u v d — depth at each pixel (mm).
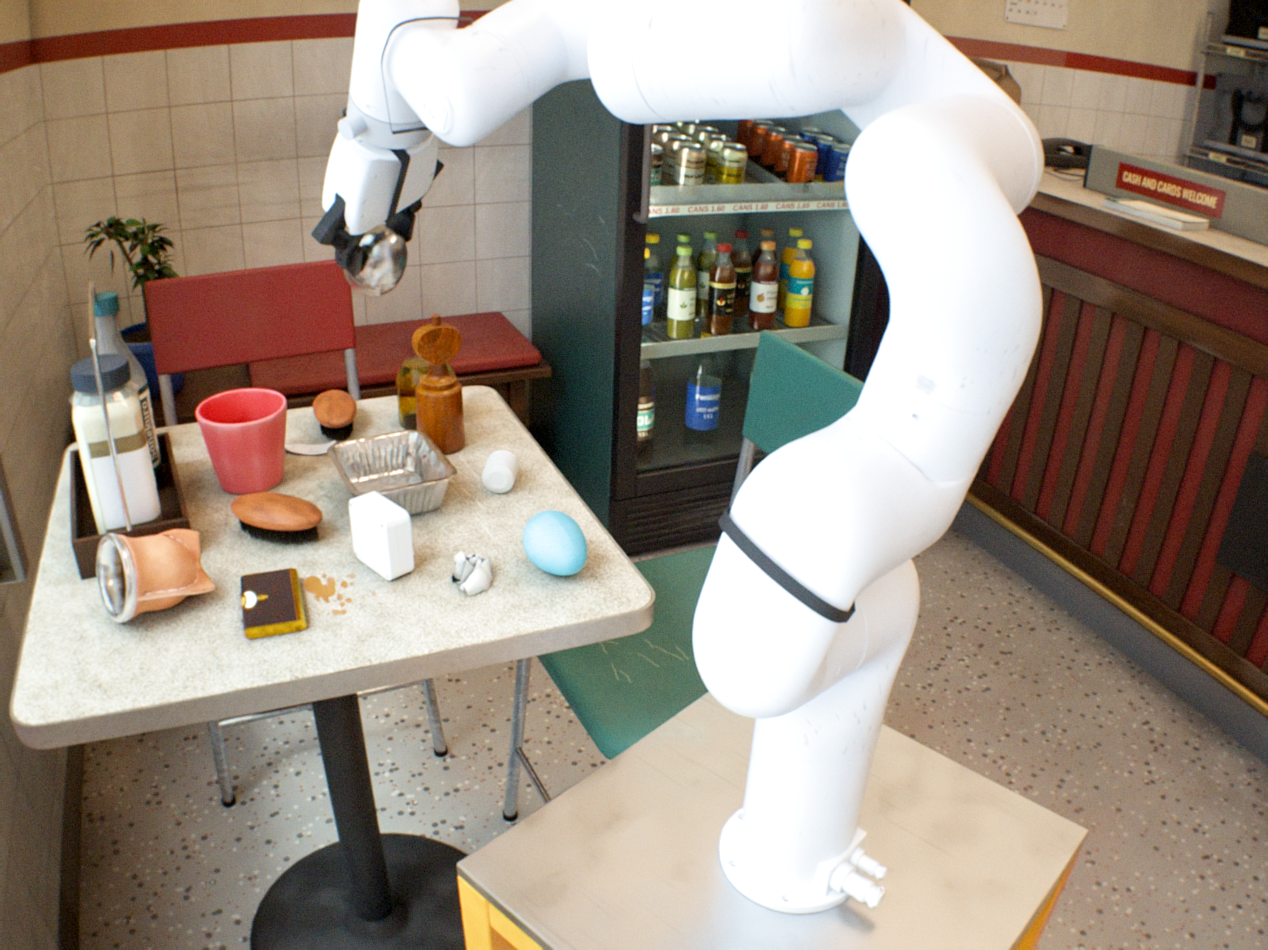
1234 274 1612
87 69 1974
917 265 484
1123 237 1841
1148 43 3196
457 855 1525
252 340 1679
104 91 2013
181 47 2046
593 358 2288
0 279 1543
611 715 1169
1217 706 1858
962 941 715
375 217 838
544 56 688
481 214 2533
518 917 732
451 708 1881
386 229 906
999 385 522
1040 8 2942
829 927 730
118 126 2061
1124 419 1981
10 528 1222
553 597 932
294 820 1584
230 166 2216
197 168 2184
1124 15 3098
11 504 1245
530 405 2837
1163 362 1851
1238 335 1670
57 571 919
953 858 795
